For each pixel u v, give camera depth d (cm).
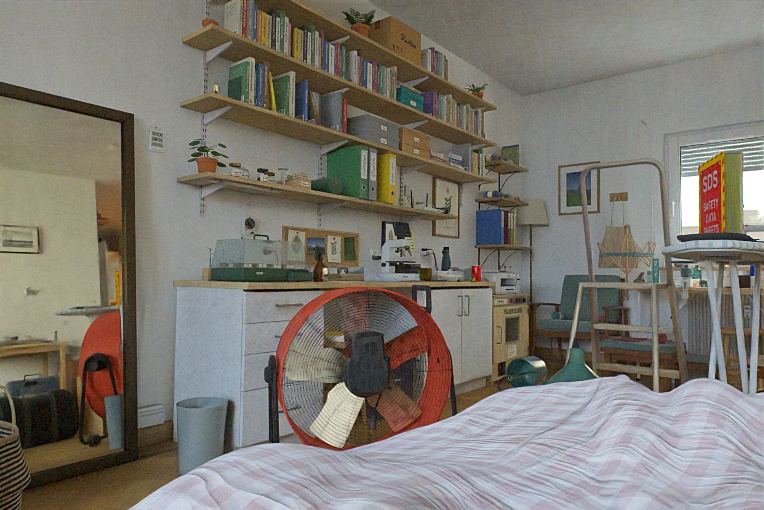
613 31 416.2
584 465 27.9
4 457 157.6
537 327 546.6
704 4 373.4
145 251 248.3
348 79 327.1
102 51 235.0
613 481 26.1
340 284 262.5
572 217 528.6
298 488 19.6
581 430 32.6
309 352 202.1
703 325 443.1
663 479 25.4
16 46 209.7
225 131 283.0
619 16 392.2
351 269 356.9
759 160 443.1
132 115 241.1
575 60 472.9
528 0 371.3
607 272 505.2
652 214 482.0
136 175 245.7
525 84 533.6
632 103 497.5
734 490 23.1
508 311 408.3
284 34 283.1
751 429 28.9
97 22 233.6
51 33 219.4
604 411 33.3
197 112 270.4
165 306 255.4
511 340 443.3
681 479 26.0
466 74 478.6
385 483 22.0
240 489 19.4
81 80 228.1
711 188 181.3
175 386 253.6
